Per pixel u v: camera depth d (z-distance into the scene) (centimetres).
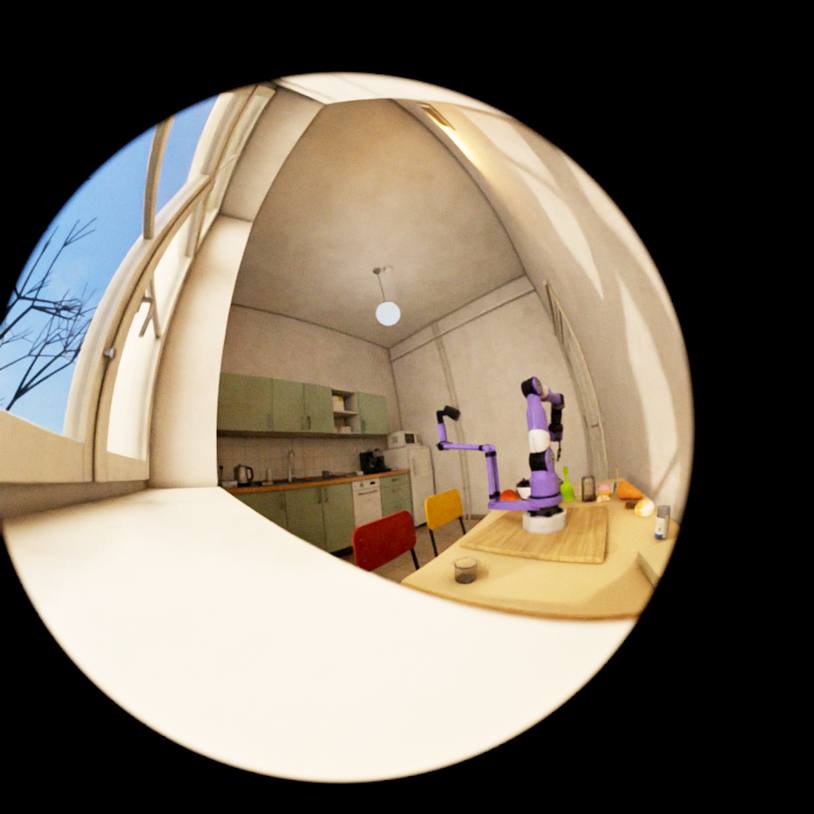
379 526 81.5
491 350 263.2
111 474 32.4
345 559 215.0
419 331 371.6
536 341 206.0
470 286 248.2
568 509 48.1
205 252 97.0
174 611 5.2
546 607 17.9
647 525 15.1
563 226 34.0
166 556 10.3
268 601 7.2
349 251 201.3
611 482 51.9
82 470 20.4
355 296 280.0
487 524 66.4
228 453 226.1
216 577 8.8
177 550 11.7
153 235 30.6
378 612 6.2
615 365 47.1
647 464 27.8
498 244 165.3
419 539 246.2
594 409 107.2
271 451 256.3
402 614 5.8
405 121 53.3
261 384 231.9
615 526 25.0
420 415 371.7
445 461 327.1
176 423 79.9
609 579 13.3
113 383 30.7
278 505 191.8
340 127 63.2
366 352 394.6
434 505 115.1
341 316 324.2
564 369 177.9
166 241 36.9
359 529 75.5
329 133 68.5
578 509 44.2
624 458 51.6
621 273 17.7
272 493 191.2
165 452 75.0
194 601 6.2
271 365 279.9
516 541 43.2
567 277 63.6
